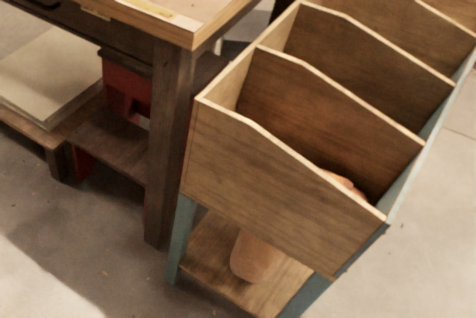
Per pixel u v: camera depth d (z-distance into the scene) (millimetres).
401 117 930
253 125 688
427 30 965
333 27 896
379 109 950
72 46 1683
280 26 881
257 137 695
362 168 843
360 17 1037
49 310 1311
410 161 768
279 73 821
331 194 674
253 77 866
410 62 845
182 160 1428
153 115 953
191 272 1208
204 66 1239
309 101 819
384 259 1391
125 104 1571
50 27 1814
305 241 791
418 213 1495
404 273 1359
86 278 1373
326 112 812
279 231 821
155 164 1082
